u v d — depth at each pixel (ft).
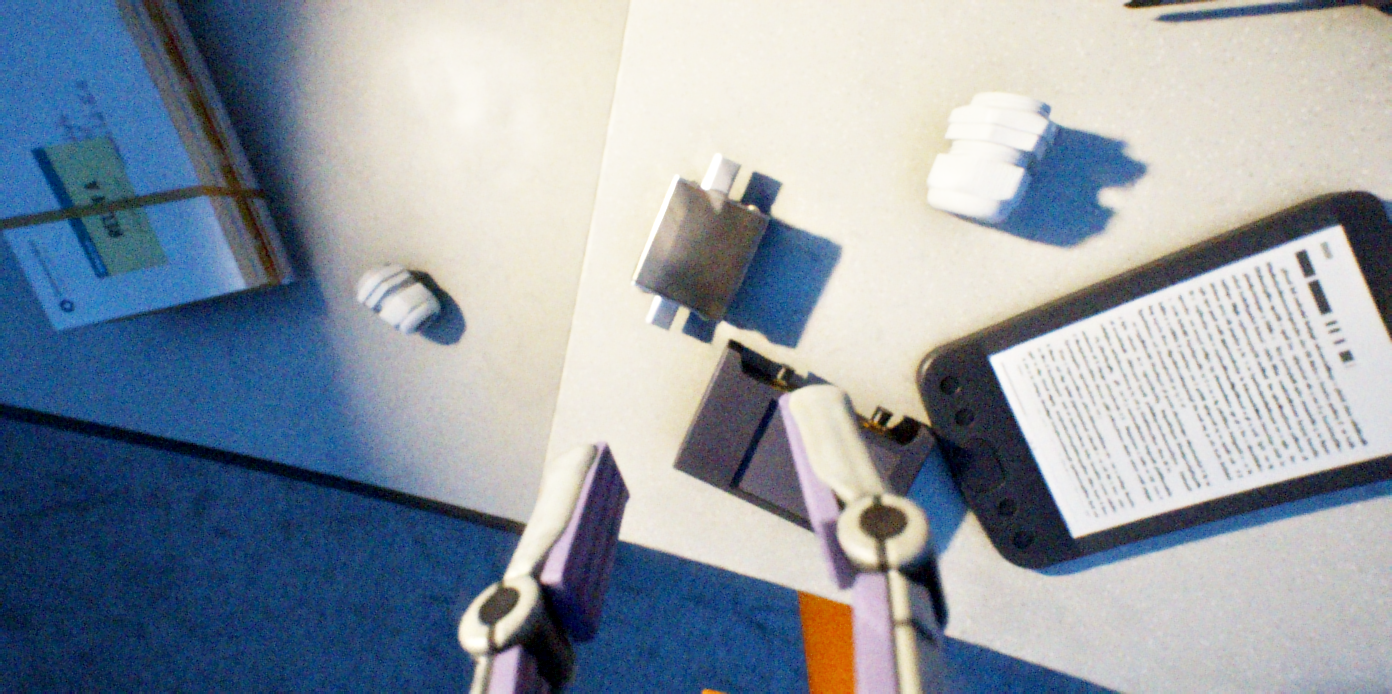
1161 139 0.793
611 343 0.929
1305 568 0.871
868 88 0.819
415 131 1.270
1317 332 0.791
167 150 1.178
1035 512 0.867
